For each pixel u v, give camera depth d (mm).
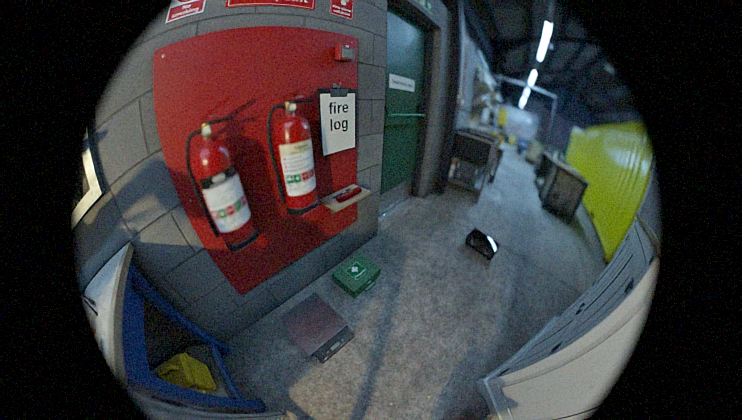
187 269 514
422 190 2178
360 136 1008
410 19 843
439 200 2217
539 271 1246
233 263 698
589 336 157
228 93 392
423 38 1087
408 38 984
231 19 205
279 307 1073
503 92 6002
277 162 602
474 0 1193
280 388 642
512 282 1201
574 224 1910
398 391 682
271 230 813
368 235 1575
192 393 193
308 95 635
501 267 1344
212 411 285
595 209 1835
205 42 200
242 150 548
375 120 1032
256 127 548
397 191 1955
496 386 503
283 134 523
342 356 854
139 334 155
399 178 1872
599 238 1549
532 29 1260
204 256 577
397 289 1237
